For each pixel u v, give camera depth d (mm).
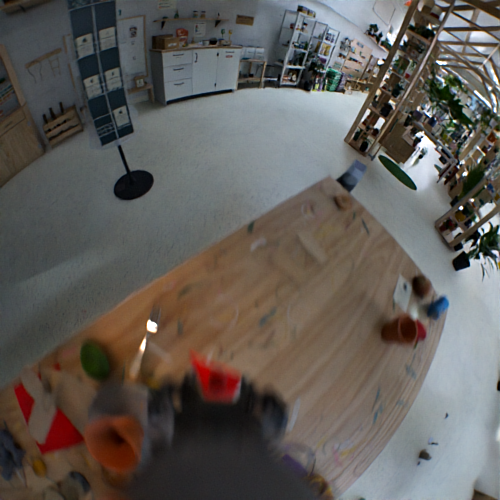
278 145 2229
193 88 2456
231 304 498
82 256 1191
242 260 565
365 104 2074
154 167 1734
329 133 2722
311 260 602
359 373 443
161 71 1964
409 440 770
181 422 97
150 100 2509
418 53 1037
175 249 1358
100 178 1577
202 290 503
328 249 634
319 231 665
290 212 685
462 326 1386
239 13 1943
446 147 2619
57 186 1453
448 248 1981
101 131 903
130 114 992
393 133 2739
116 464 138
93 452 132
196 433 80
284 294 533
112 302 1093
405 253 697
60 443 187
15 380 223
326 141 2543
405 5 1529
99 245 1261
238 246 585
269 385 409
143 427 238
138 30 1427
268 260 578
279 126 2510
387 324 500
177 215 1501
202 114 2395
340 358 461
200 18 1669
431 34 700
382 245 691
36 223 1216
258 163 1976
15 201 1258
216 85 2649
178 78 2163
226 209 1603
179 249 1363
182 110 2407
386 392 414
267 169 1948
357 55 4283
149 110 2340
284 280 554
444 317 570
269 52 3042
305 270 571
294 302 526
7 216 1151
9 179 1365
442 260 1824
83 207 1392
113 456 153
